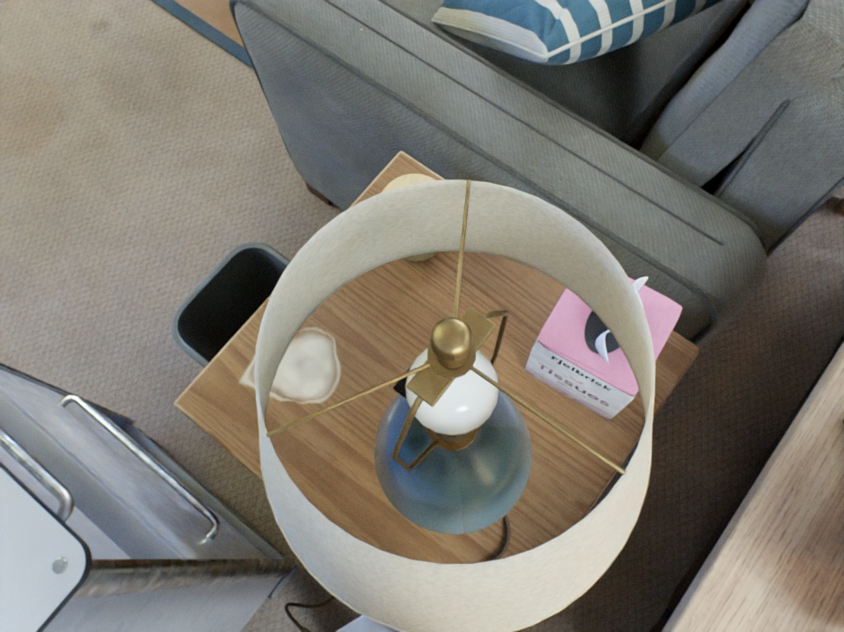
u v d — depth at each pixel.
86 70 1.763
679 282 0.861
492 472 0.588
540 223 0.446
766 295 1.478
